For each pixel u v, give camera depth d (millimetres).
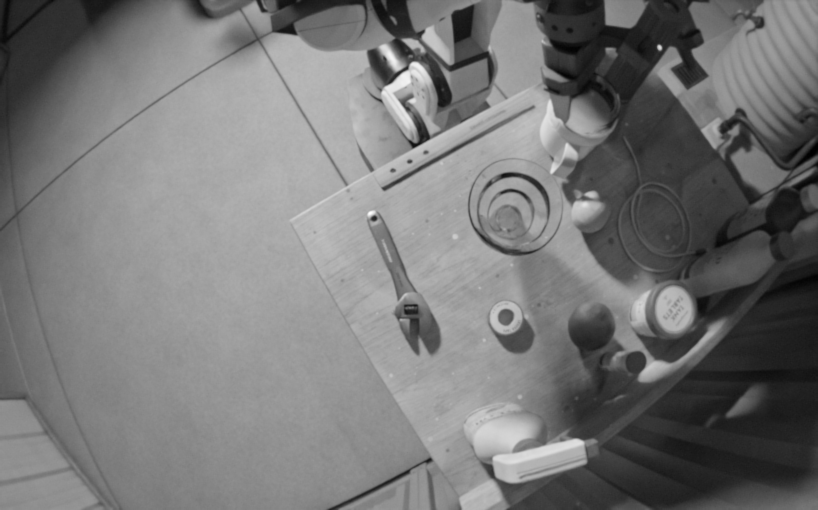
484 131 739
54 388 1471
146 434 1429
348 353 1496
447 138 734
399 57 1360
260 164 1674
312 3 418
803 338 539
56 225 1652
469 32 929
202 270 1581
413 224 704
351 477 1389
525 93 751
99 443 1416
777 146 1477
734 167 1546
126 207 1655
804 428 335
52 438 1375
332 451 1414
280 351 1503
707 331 574
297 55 1793
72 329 1534
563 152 674
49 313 1553
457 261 688
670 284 575
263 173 1664
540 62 1751
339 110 1718
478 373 646
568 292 670
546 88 544
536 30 1794
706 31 1806
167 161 1697
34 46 1964
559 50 496
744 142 1560
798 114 689
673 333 558
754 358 608
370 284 684
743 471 394
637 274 672
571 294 669
